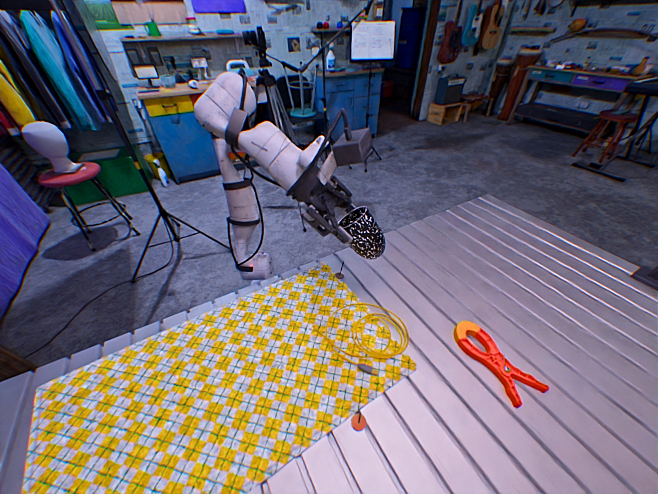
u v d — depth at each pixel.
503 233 0.807
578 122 3.295
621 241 1.911
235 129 0.431
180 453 0.401
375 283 0.661
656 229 2.012
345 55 3.136
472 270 0.695
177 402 0.455
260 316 0.586
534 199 2.369
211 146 2.622
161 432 0.422
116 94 2.395
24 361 1.116
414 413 0.441
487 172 2.798
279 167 0.458
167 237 2.024
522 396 0.459
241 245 0.842
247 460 0.394
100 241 1.998
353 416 0.435
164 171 2.736
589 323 0.566
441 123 4.034
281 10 2.610
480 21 3.603
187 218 2.217
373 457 0.398
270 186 2.629
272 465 0.389
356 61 2.305
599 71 3.077
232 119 0.429
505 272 0.683
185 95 2.293
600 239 1.931
